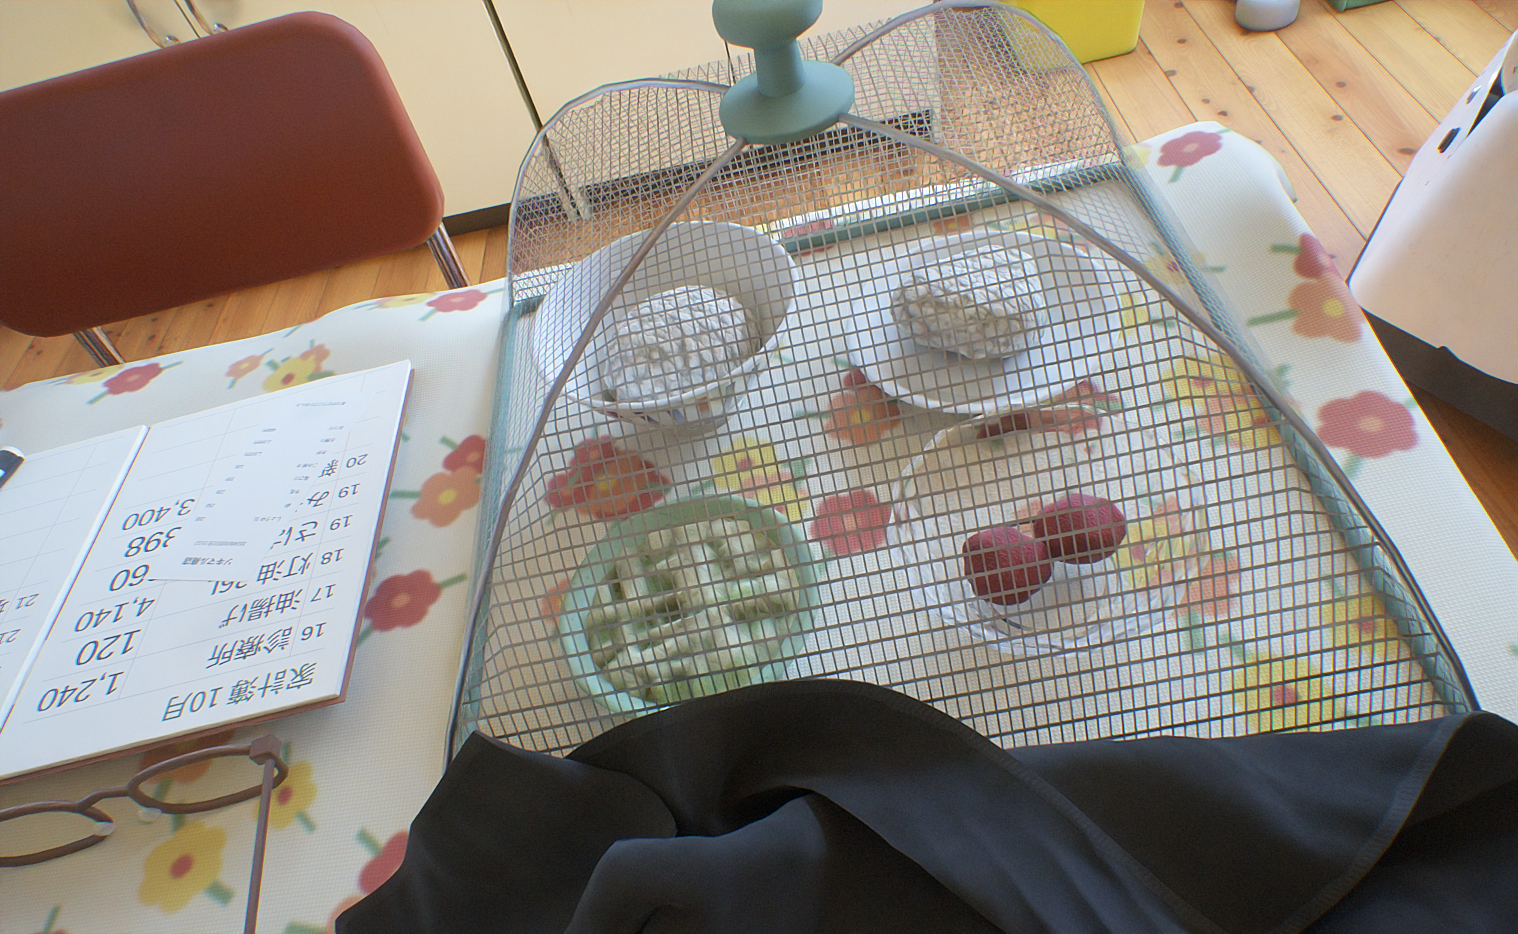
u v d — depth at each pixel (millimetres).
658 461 450
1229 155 479
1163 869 259
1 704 403
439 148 1726
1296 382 399
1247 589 351
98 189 686
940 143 1800
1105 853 258
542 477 264
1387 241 1157
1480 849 274
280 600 410
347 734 385
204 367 560
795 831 251
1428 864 270
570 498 446
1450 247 1082
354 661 403
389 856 352
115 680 400
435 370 513
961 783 265
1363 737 265
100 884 368
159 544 455
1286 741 275
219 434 507
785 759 281
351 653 384
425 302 546
